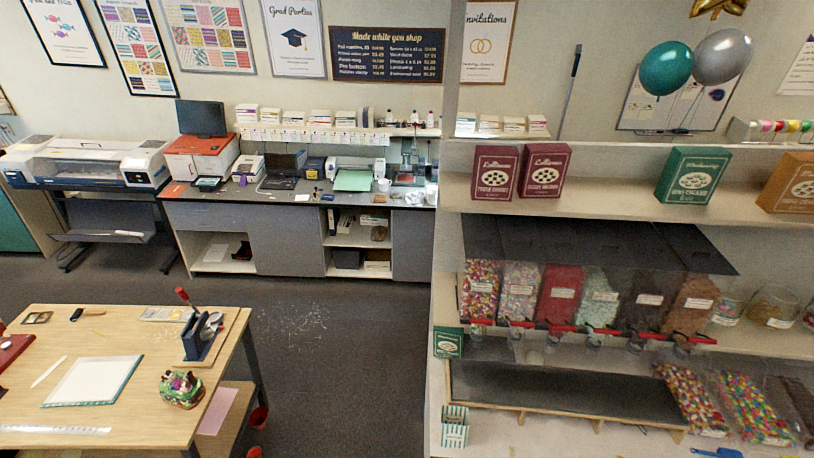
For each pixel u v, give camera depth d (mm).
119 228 3786
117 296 3639
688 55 2481
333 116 3412
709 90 3218
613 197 1580
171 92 3503
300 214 3305
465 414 1794
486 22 3046
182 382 1875
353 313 3450
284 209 3288
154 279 3791
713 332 1780
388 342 3223
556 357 2161
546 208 1519
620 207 1528
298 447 2629
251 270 3715
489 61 3188
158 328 2261
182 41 3275
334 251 3604
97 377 2039
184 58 3344
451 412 1795
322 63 3280
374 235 3498
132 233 3720
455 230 1895
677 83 2532
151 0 3147
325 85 3382
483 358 2140
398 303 3537
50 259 4024
